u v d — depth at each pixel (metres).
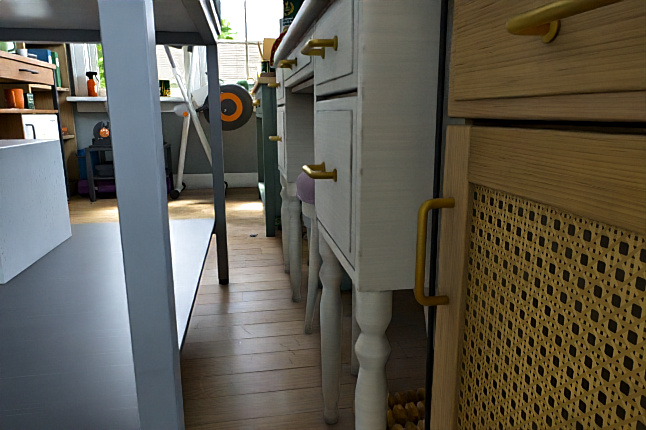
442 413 0.486
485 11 0.365
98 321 0.801
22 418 0.547
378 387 0.560
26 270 1.062
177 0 1.016
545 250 0.319
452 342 0.455
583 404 0.288
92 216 2.661
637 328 0.246
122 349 0.706
